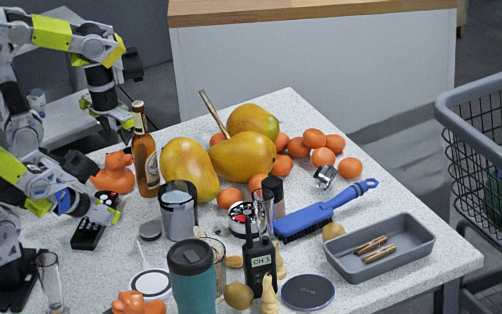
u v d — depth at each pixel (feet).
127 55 7.924
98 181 8.018
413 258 7.198
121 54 7.762
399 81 10.438
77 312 7.077
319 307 6.914
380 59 10.307
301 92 10.497
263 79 10.417
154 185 7.932
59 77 14.900
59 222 7.849
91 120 12.944
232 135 8.238
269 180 7.551
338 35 10.167
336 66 10.345
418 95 10.523
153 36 15.257
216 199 7.822
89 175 7.320
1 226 7.025
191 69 10.355
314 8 10.016
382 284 7.081
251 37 10.174
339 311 6.908
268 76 10.400
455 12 10.048
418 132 10.751
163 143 8.563
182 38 10.176
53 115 13.091
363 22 10.096
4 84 7.716
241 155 7.873
